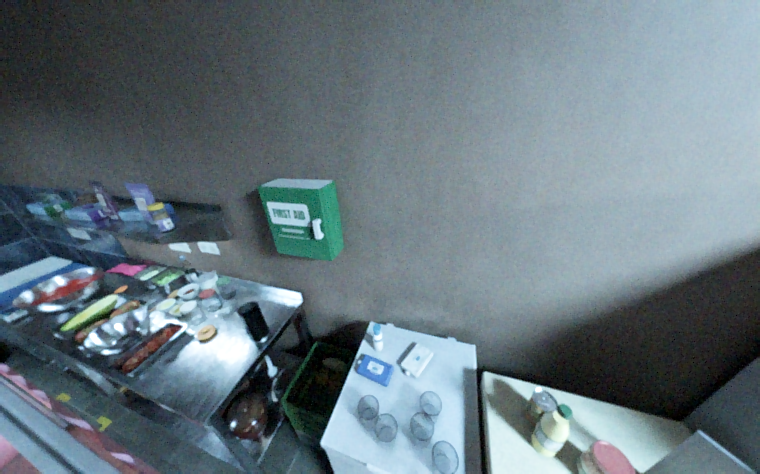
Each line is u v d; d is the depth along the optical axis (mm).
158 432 1633
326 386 1498
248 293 1565
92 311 1408
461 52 686
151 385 1055
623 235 777
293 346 1879
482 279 1029
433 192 913
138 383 1067
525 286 979
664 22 545
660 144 645
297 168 1059
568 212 797
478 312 1123
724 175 634
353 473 906
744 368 818
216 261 1642
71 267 2240
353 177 992
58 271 2169
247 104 986
